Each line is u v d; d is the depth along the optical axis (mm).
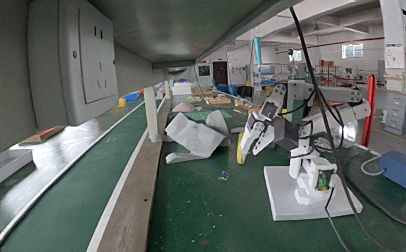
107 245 226
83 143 731
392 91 2331
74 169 493
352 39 7609
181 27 218
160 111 1310
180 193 387
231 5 149
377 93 3024
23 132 77
